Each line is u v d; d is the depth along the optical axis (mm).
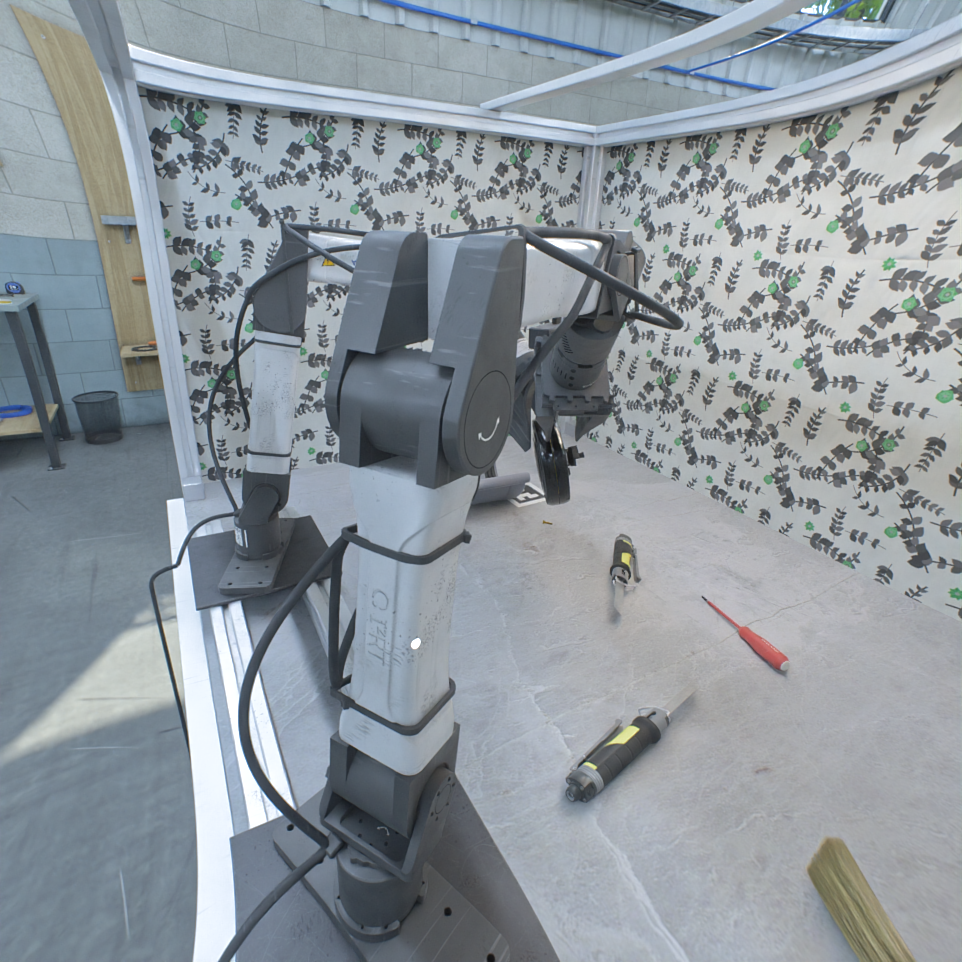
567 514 1114
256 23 3386
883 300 859
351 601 831
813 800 561
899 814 560
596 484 1255
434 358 282
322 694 665
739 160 1029
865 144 856
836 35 5194
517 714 649
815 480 1000
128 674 1753
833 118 887
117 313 3553
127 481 3043
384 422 297
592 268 330
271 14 3405
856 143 865
